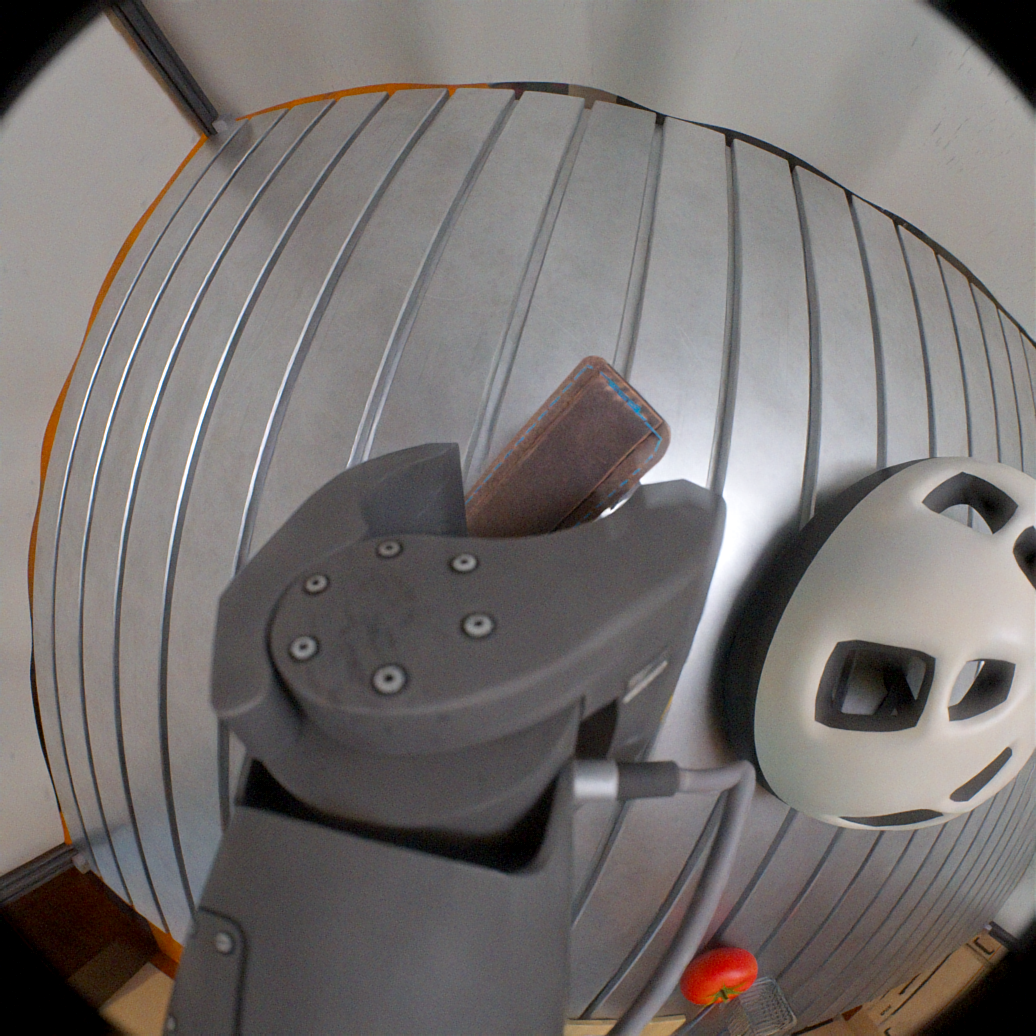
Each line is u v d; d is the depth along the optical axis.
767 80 0.167
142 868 0.192
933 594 0.102
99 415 0.227
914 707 0.100
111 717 0.206
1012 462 0.203
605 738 0.090
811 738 0.127
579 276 0.222
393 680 0.054
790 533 0.207
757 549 0.207
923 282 0.219
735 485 0.210
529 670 0.056
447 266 0.225
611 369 0.146
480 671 0.056
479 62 0.219
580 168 0.230
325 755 0.055
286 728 0.055
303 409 0.220
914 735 0.092
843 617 0.131
